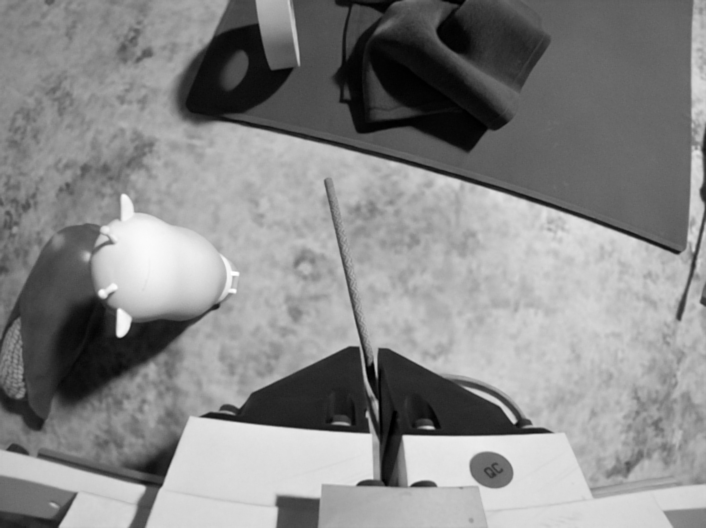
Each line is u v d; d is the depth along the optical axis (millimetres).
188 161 273
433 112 266
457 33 255
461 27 251
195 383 260
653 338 269
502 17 247
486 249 272
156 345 261
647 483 88
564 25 287
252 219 270
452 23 251
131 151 273
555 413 263
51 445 251
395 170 275
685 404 265
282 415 94
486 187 276
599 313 270
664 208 275
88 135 273
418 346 265
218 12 284
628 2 293
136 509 69
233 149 274
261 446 80
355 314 139
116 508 68
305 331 264
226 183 272
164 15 283
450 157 273
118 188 270
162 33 282
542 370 265
